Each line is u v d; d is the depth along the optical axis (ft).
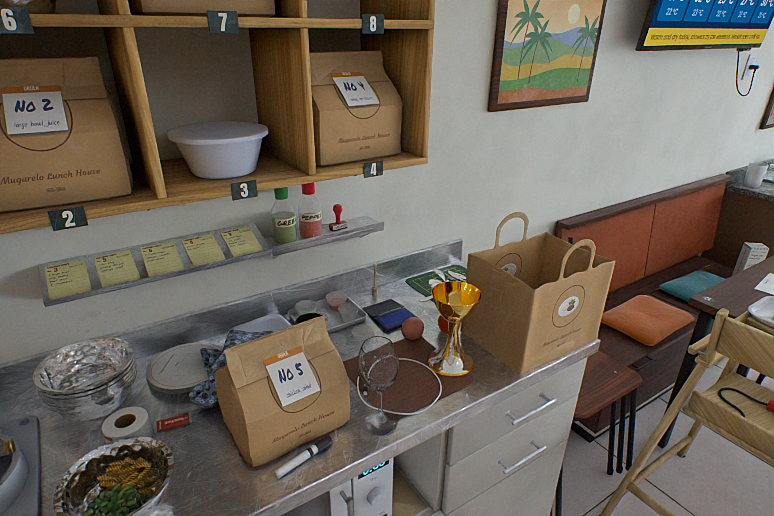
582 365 4.535
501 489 4.592
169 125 3.567
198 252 3.797
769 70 8.363
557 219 6.636
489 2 4.691
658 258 8.209
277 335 3.125
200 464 3.095
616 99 6.345
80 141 2.604
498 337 4.087
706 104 7.642
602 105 6.234
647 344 6.695
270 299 4.540
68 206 2.697
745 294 6.138
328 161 3.472
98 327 3.837
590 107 6.118
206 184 3.088
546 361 4.063
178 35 3.383
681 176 8.082
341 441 3.276
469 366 3.934
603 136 6.494
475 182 5.510
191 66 3.500
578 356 4.244
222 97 3.694
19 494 2.824
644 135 7.020
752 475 6.625
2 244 3.284
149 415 3.476
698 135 7.874
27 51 2.979
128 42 2.458
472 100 5.035
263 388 3.006
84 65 2.712
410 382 3.807
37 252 3.414
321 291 4.830
